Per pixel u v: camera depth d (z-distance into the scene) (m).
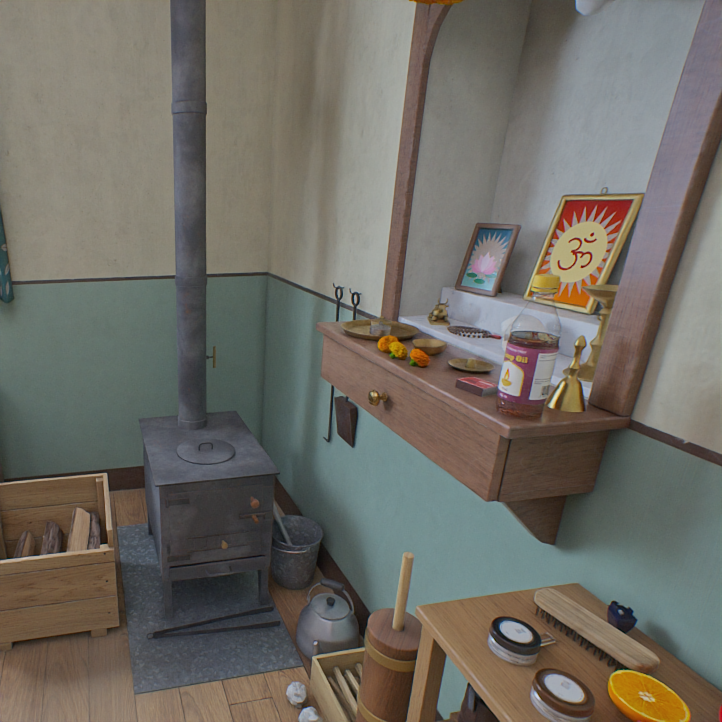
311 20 1.742
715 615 0.715
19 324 2.234
